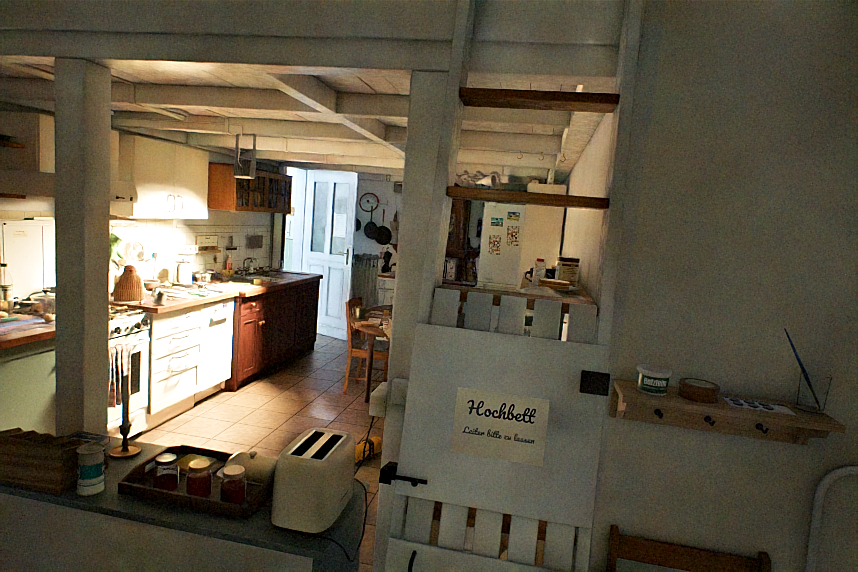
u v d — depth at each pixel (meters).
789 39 1.368
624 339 1.527
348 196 6.946
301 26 1.603
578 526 1.188
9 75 2.910
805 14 1.356
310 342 6.388
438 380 1.276
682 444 1.528
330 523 1.420
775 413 1.345
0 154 3.116
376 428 4.320
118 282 3.806
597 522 1.599
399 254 1.646
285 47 1.642
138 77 2.679
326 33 1.591
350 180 6.917
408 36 1.547
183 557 1.429
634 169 1.472
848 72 1.352
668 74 1.430
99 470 1.507
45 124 3.082
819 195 1.394
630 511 1.577
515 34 1.491
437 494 1.247
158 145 4.002
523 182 5.904
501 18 1.493
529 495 1.213
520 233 6.476
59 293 1.896
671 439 1.532
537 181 4.525
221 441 3.847
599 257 1.359
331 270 7.210
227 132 3.672
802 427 1.311
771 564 1.518
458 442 1.251
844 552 1.477
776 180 1.409
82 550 1.491
